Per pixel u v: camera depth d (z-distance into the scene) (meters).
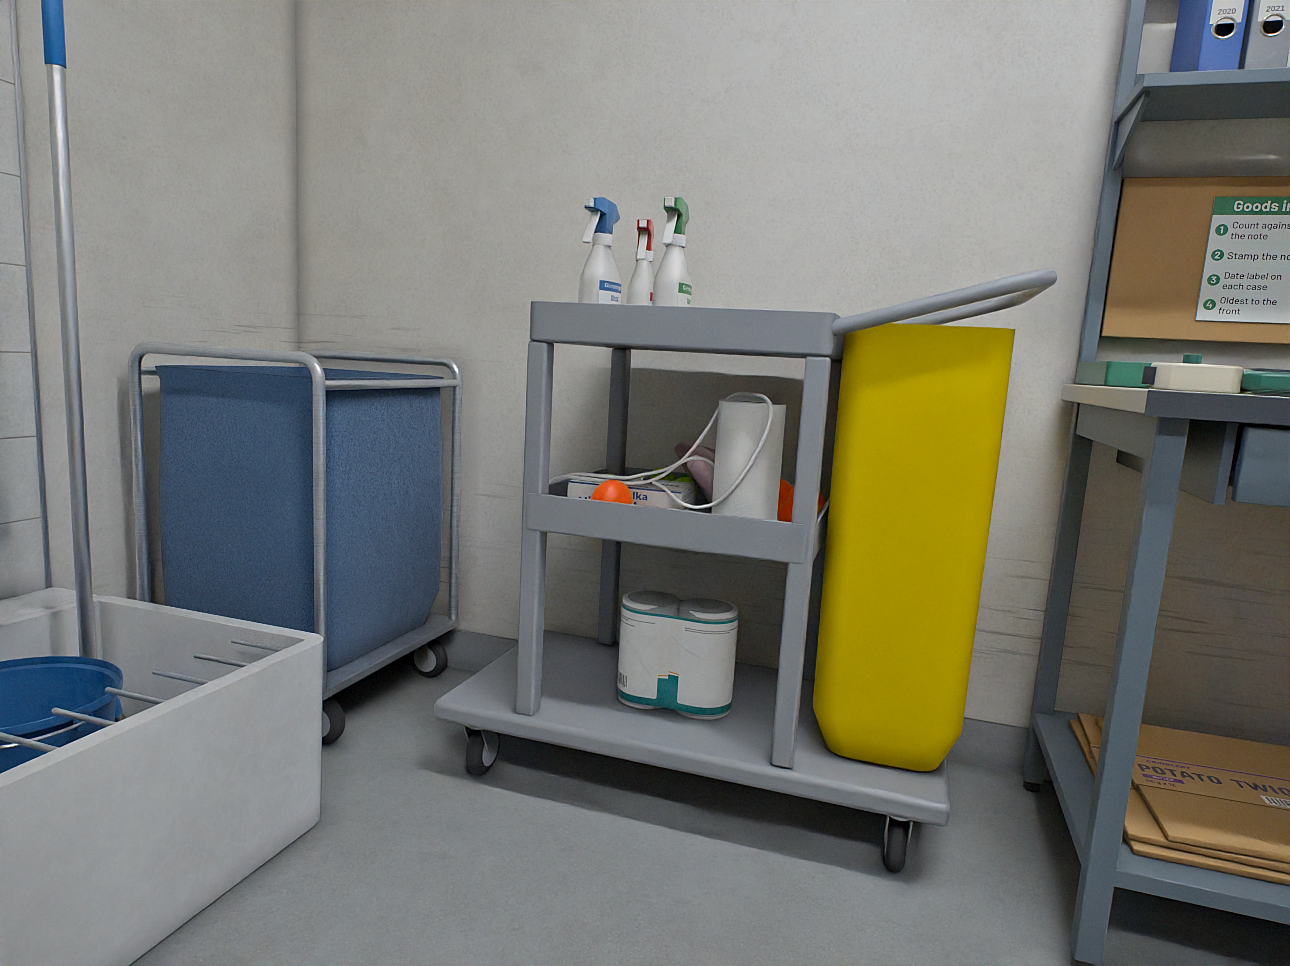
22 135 1.398
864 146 1.614
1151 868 1.093
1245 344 1.464
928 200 1.592
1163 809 1.183
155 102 1.640
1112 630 1.594
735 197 1.704
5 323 1.406
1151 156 1.470
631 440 1.847
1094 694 1.619
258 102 1.888
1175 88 1.256
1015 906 1.257
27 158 1.420
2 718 1.251
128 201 1.607
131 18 1.574
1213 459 1.014
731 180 1.702
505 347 1.912
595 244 1.380
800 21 1.620
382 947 1.095
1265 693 1.528
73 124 1.490
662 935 1.149
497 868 1.276
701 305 1.756
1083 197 1.511
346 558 1.608
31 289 1.438
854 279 1.653
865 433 1.247
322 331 2.061
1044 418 1.580
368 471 1.650
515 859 1.301
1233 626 1.529
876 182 1.616
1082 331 1.514
